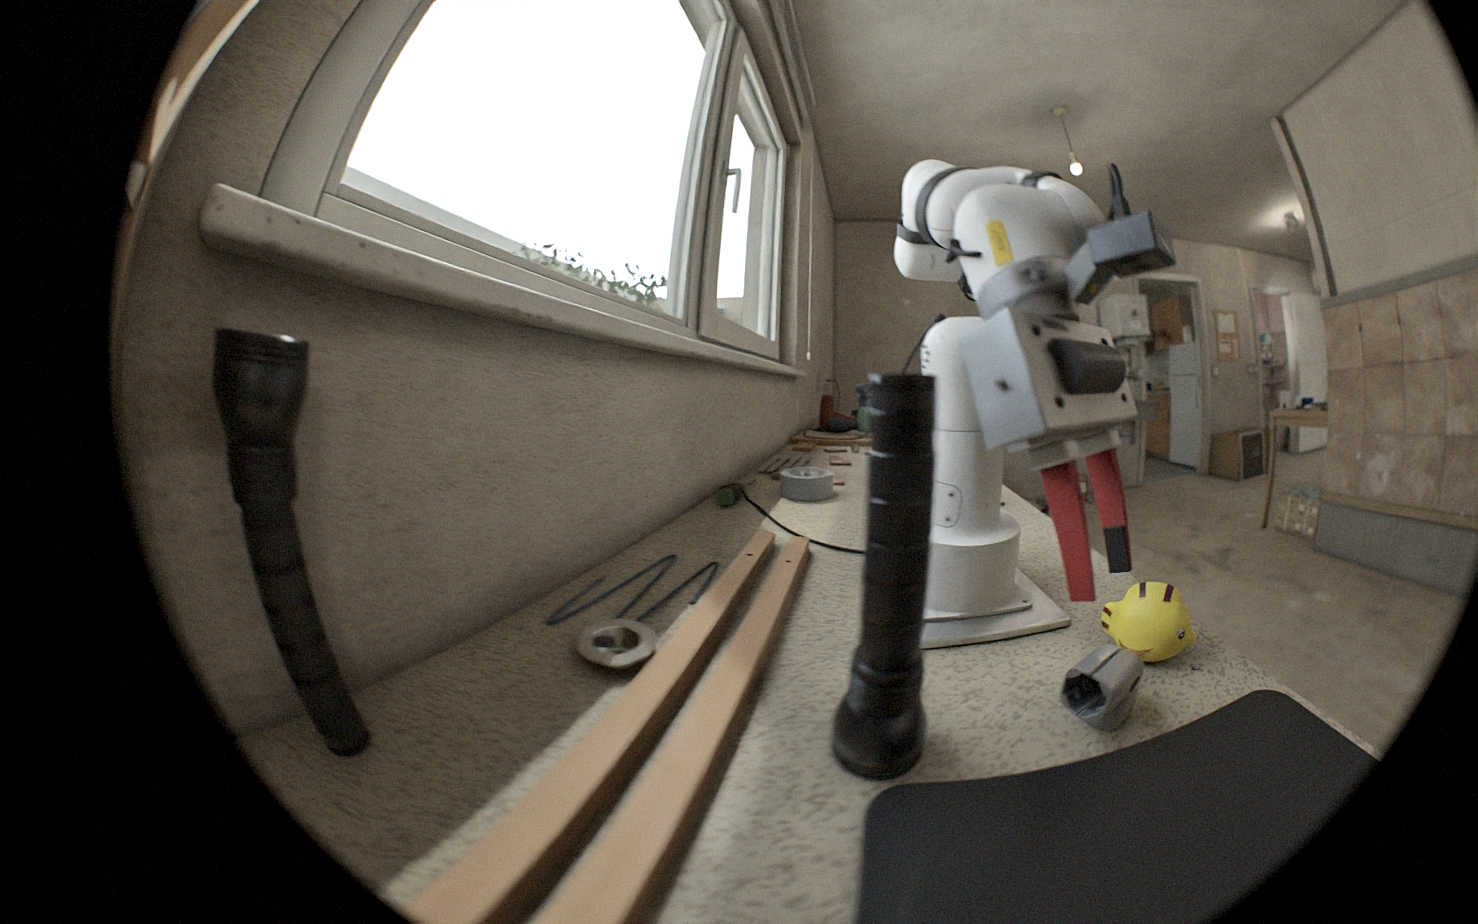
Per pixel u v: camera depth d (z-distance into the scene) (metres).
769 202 1.534
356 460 0.132
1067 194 0.233
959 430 0.321
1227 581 0.955
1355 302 0.687
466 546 0.211
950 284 3.239
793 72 1.364
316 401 0.108
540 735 0.118
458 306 0.214
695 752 0.126
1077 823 0.063
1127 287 2.962
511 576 0.250
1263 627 0.573
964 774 0.119
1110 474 0.197
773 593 0.320
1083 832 0.056
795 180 1.736
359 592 0.108
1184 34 0.884
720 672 0.200
